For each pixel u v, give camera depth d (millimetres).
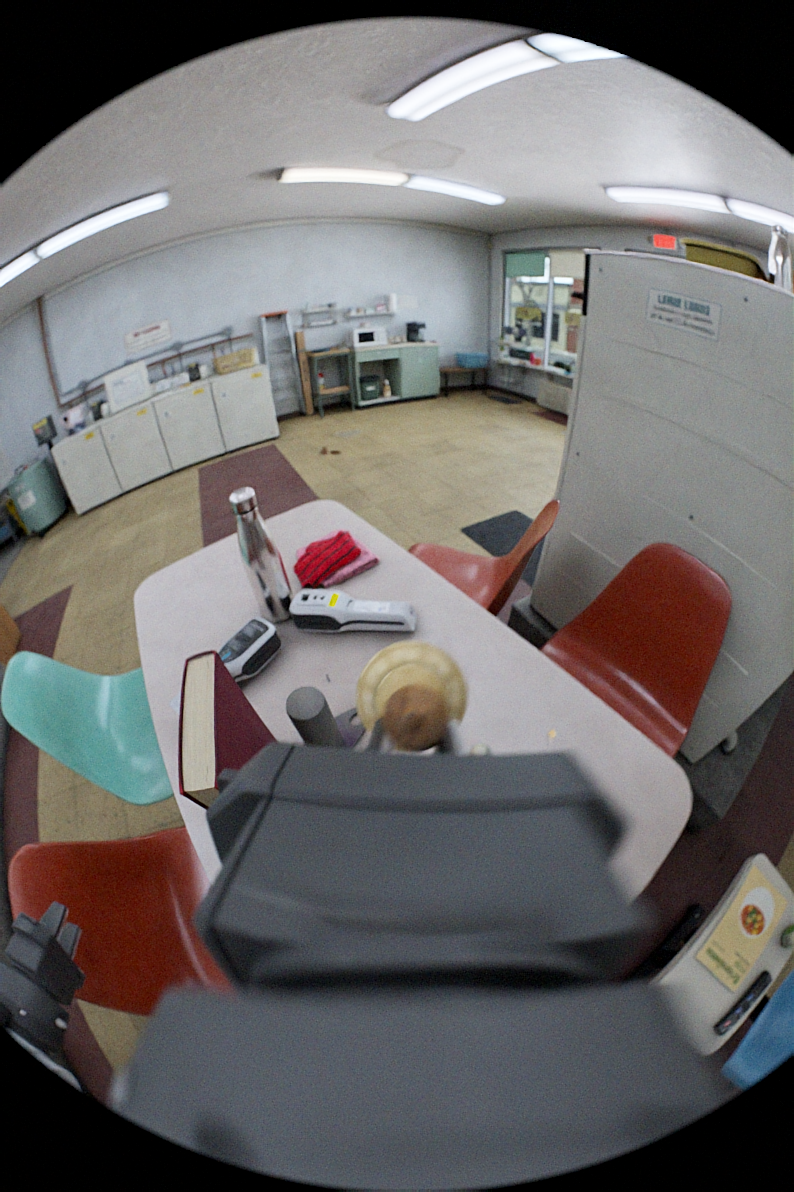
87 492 2847
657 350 577
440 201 2420
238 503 493
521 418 4220
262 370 3224
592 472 931
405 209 2707
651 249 2069
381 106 577
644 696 819
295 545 848
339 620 609
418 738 107
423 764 92
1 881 464
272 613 636
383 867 57
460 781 84
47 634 1629
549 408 4781
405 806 75
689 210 1087
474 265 4029
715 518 645
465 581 1198
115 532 2524
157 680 561
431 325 4524
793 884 536
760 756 1006
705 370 503
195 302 2801
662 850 336
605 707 512
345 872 55
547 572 1283
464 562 1249
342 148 1102
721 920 364
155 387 3074
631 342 623
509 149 1076
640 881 313
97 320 2189
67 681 659
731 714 728
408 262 3657
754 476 513
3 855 583
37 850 260
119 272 1935
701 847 819
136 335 2646
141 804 602
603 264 545
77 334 2126
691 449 633
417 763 93
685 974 302
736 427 504
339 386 4562
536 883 51
